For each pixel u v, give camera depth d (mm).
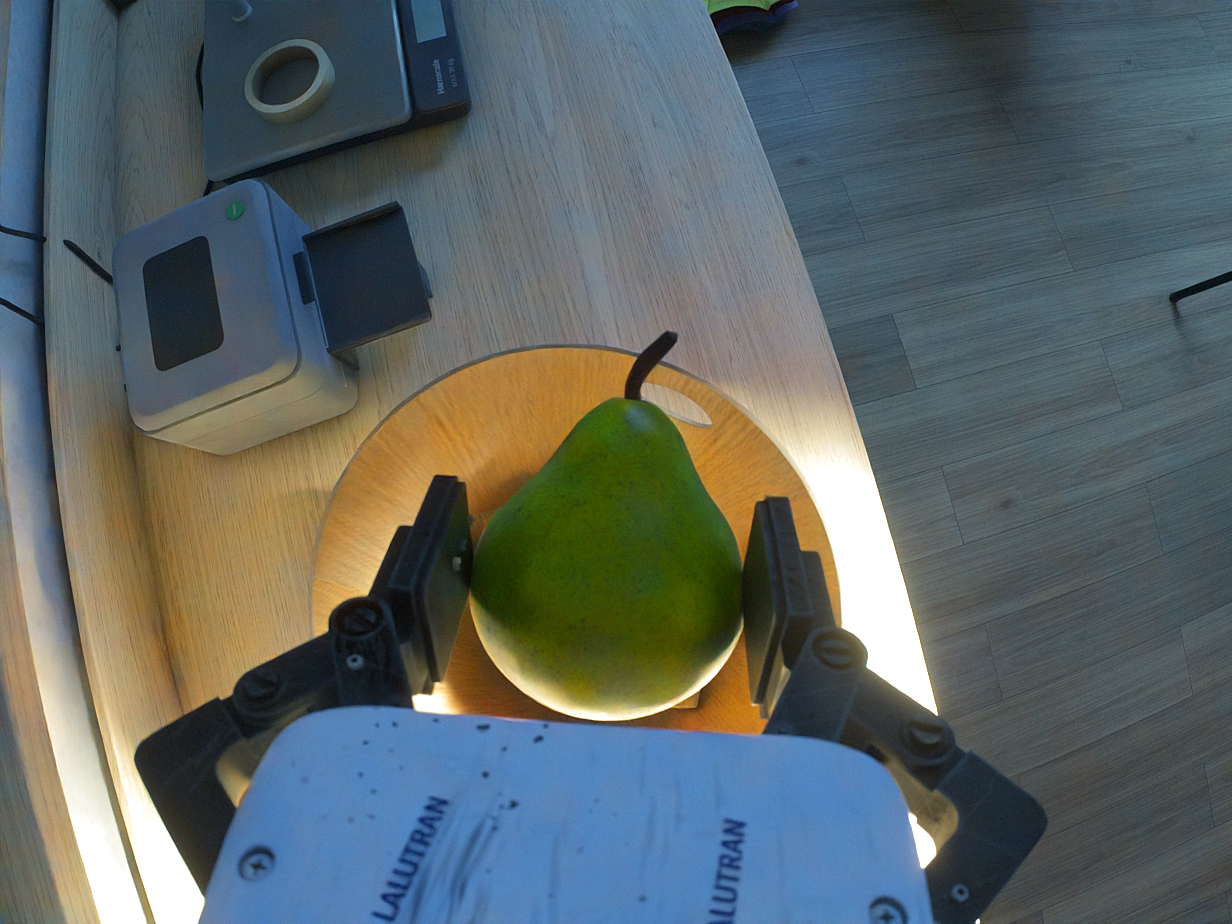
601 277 720
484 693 584
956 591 1540
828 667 129
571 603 158
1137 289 1614
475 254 728
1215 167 1653
